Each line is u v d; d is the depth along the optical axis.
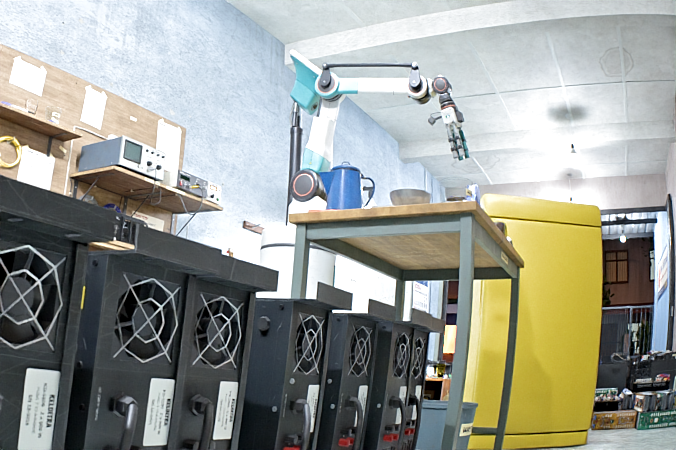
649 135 4.340
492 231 1.602
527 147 5.746
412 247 1.989
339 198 1.887
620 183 6.052
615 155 5.533
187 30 4.375
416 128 6.541
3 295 0.551
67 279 0.595
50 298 0.597
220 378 0.799
